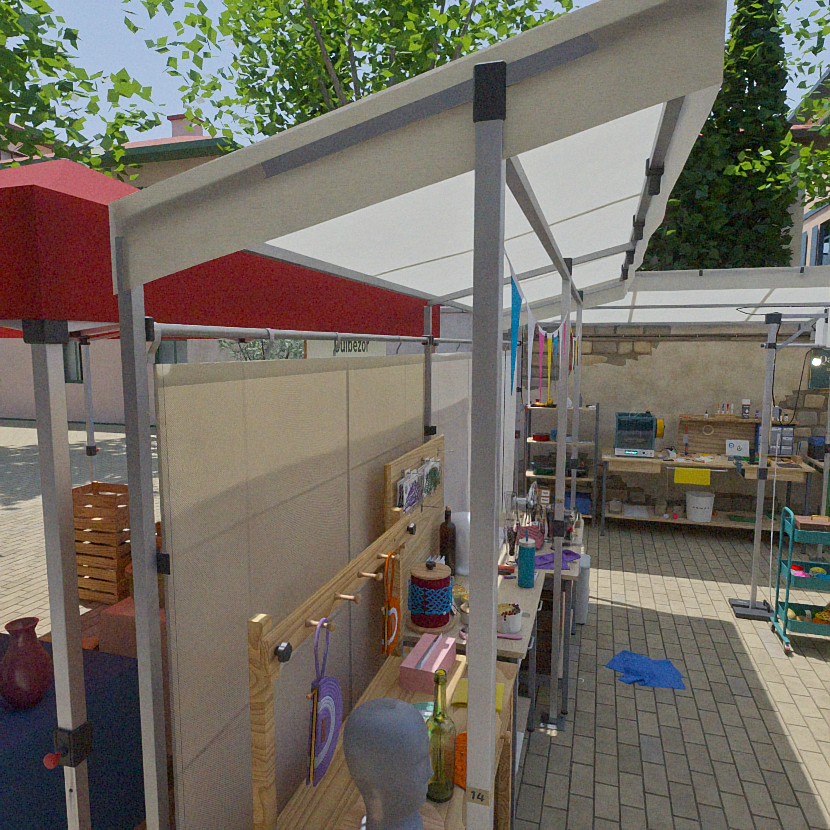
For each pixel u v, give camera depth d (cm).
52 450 120.3
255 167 97.0
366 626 228.5
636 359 632.0
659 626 400.0
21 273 115.7
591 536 587.7
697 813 239.7
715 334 605.3
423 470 251.2
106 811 196.4
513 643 217.1
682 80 77.6
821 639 381.6
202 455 130.0
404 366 260.6
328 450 190.5
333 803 141.0
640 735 287.2
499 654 213.1
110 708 197.3
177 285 151.5
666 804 243.8
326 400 187.8
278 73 968.7
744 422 593.2
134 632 243.9
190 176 100.6
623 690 324.5
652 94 78.7
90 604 430.7
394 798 121.4
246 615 148.9
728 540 578.1
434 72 86.9
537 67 82.7
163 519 118.6
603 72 80.3
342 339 195.9
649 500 644.7
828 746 279.5
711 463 553.5
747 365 601.1
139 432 109.8
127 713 204.2
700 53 76.7
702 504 567.5
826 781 257.3
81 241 123.1
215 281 166.4
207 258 100.9
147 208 103.7
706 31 76.3
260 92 834.0
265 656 118.9
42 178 201.0
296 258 163.4
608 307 549.0
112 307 131.5
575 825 232.9
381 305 290.3
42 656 182.3
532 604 250.0
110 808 197.9
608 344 638.2
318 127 93.1
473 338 89.0
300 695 178.4
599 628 396.0
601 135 129.7
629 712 305.0
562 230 216.1
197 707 131.2
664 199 154.7
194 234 101.2
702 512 568.9
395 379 249.8
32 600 437.2
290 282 205.2
